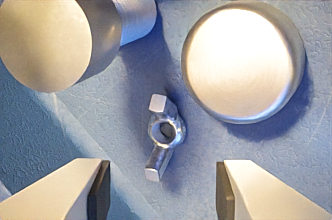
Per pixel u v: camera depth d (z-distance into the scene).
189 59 0.221
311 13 0.219
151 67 0.244
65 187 0.136
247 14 0.210
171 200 0.255
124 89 0.250
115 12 0.192
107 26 0.185
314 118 0.228
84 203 0.137
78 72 0.180
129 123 0.253
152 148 0.252
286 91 0.212
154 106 0.230
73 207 0.122
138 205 0.259
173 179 0.253
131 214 0.257
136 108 0.250
